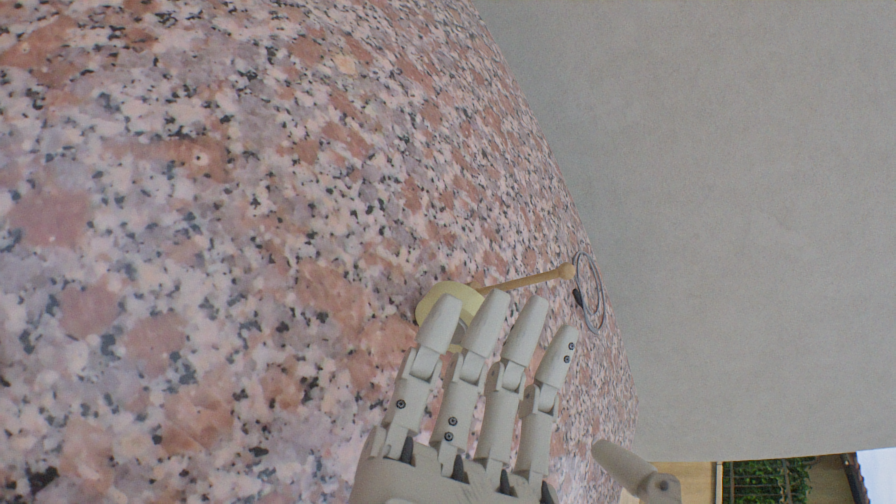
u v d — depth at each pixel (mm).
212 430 136
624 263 785
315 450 171
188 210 153
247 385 156
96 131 121
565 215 545
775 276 559
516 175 441
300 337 185
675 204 655
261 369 163
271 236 186
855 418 486
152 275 134
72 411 92
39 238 96
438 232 295
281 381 170
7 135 87
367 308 224
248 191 181
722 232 610
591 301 546
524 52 708
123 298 121
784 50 392
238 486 135
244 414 150
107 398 105
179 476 117
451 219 313
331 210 221
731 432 741
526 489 104
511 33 702
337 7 270
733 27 434
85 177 115
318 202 215
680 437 857
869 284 415
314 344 190
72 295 104
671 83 558
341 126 244
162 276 137
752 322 624
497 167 406
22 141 92
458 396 125
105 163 123
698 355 742
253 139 189
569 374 422
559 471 355
